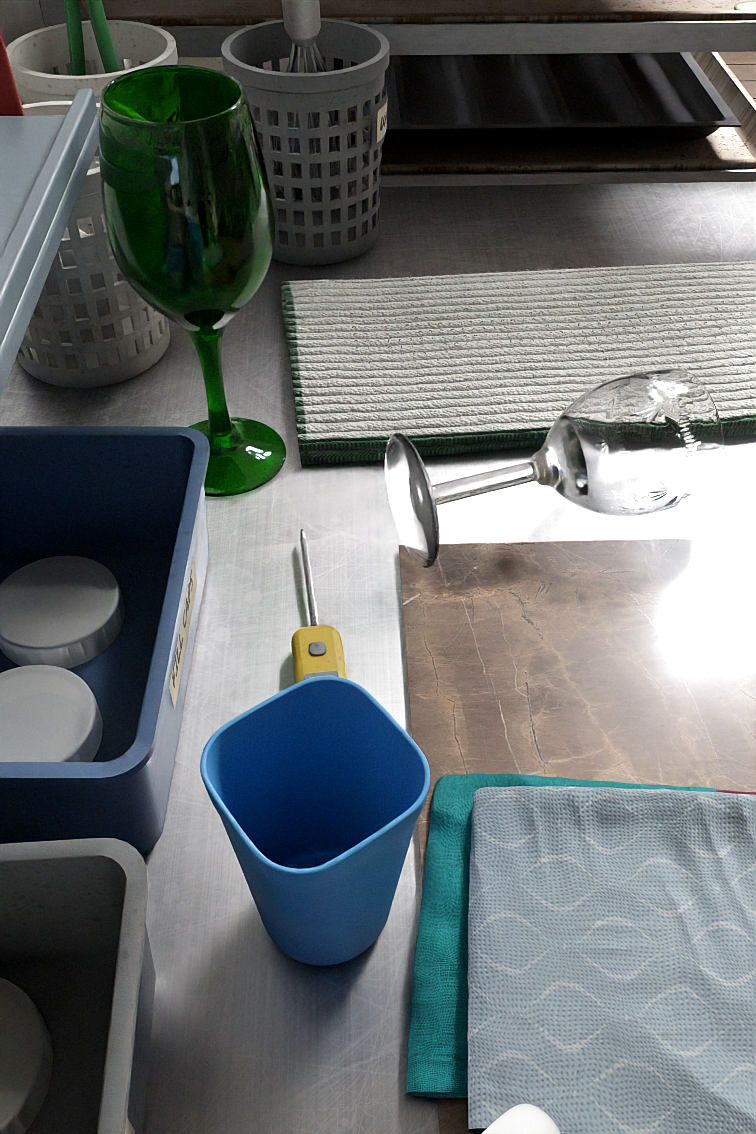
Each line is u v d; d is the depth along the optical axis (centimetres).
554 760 43.3
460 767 43.1
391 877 33.8
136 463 48.9
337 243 73.1
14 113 49.4
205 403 62.0
